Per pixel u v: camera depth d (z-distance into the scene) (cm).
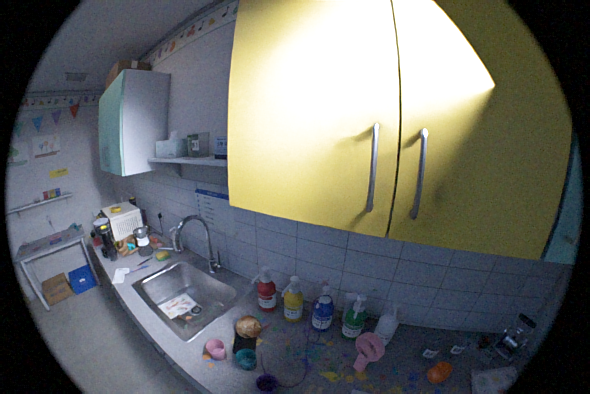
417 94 25.5
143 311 65.9
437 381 36.5
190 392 85.1
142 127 93.6
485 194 23.4
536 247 18.6
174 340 56.5
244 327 63.9
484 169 22.7
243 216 92.9
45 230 117.0
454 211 26.7
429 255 59.3
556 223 16.0
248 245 96.0
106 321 118.5
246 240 95.8
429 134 26.3
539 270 35.9
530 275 38.3
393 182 30.9
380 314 72.7
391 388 40.6
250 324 65.1
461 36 18.4
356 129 31.7
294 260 85.6
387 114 28.7
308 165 37.1
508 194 21.0
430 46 21.8
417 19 21.0
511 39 13.7
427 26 20.7
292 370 51.9
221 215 99.8
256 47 35.6
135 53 106.6
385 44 25.2
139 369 88.4
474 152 23.1
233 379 46.1
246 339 63.2
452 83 22.1
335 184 35.6
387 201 32.1
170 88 102.8
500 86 17.7
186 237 122.9
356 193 34.3
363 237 69.7
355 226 35.6
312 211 38.8
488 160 22.1
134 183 154.6
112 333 109.2
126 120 82.9
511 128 18.6
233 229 98.0
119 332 113.7
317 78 32.2
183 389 85.8
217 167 95.2
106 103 92.6
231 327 69.4
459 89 21.8
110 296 151.3
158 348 88.2
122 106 78.2
